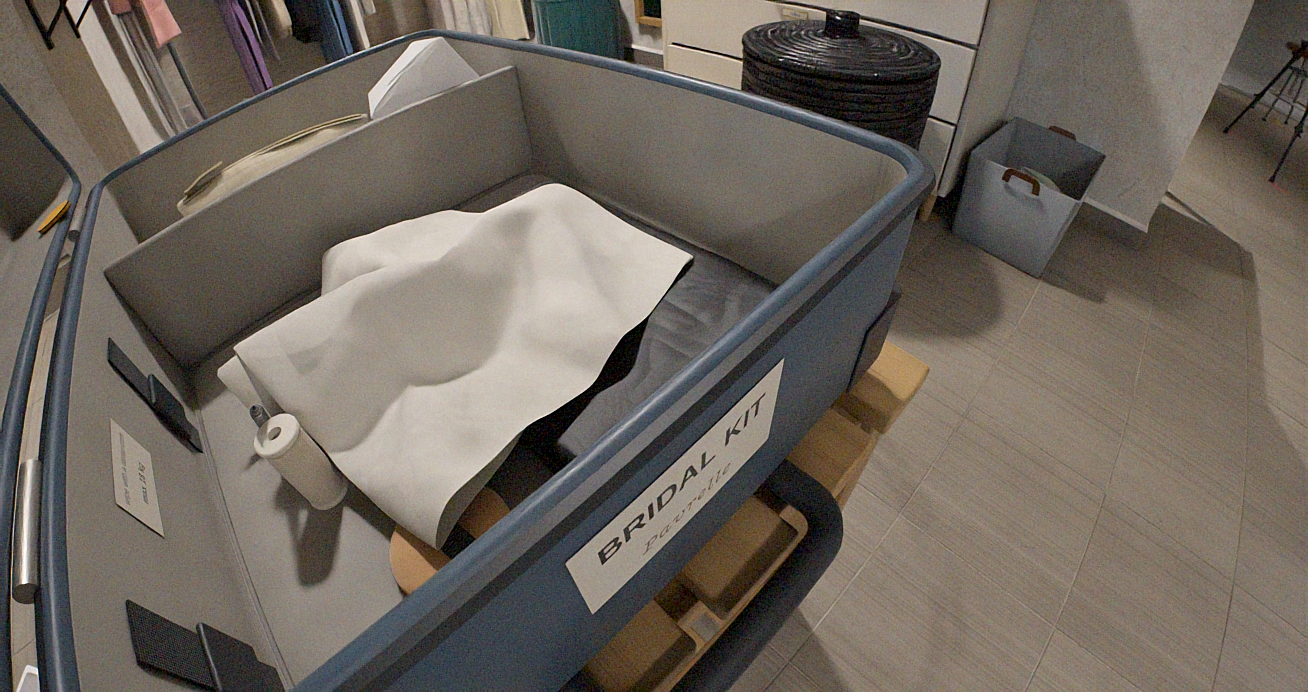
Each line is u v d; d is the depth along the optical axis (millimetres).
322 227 366
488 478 238
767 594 223
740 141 299
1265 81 2471
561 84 389
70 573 106
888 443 865
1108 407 870
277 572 224
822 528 243
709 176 335
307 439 229
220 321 335
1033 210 1056
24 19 380
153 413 235
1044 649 601
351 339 251
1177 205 1404
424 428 244
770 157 290
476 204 449
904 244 236
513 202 323
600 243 332
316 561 228
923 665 615
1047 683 568
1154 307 1056
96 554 124
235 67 1854
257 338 240
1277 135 2072
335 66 452
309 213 352
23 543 101
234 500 252
